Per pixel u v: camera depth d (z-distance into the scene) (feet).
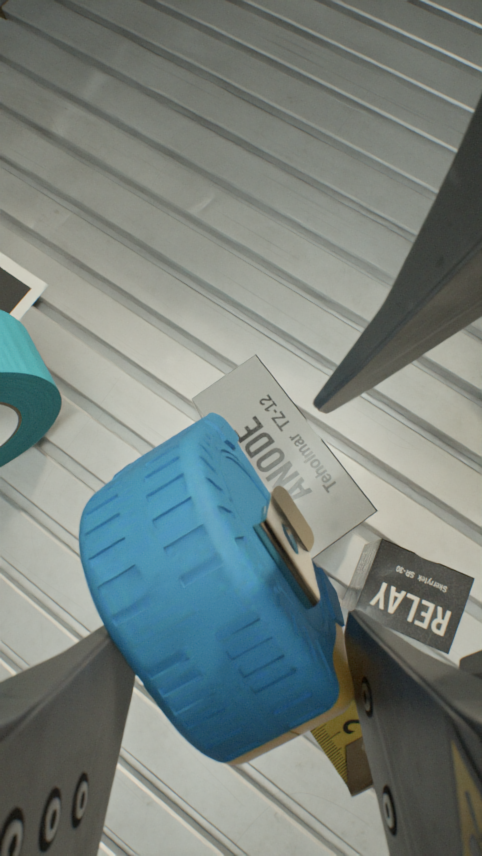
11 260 1.427
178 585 0.359
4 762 0.219
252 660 0.361
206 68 1.539
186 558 0.360
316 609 0.480
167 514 0.377
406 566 0.976
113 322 1.362
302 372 1.294
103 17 1.620
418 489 1.220
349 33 1.534
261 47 1.543
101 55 1.578
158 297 1.370
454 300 0.371
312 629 0.413
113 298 1.382
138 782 1.107
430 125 1.438
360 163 1.424
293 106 1.484
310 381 1.287
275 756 1.098
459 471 1.212
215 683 0.365
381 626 0.395
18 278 1.412
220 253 1.388
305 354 1.347
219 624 0.359
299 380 1.290
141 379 1.361
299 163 1.437
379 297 1.327
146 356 1.333
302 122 1.479
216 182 1.476
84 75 1.564
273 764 1.095
